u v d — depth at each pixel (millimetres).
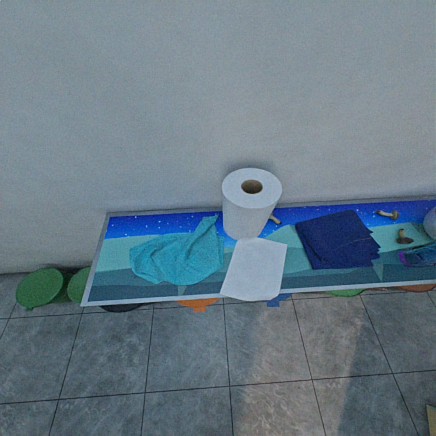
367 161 459
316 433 1045
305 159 438
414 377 1165
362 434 1042
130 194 532
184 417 1080
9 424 1069
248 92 286
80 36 215
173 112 309
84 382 1161
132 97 283
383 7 208
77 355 1230
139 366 1199
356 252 534
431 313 1344
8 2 188
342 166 471
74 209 593
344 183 547
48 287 1203
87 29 210
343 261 519
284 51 241
